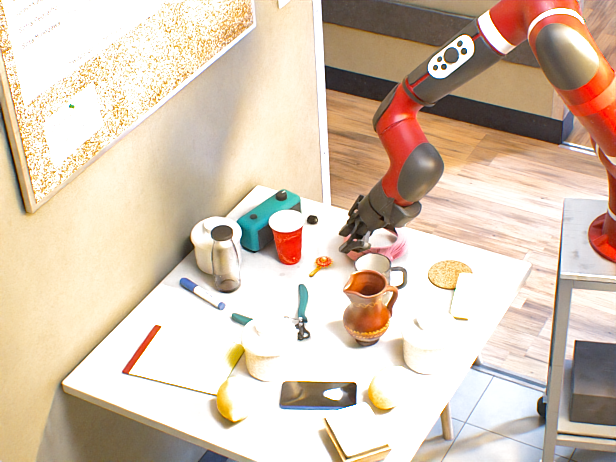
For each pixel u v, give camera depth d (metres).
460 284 2.605
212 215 2.883
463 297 2.580
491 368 3.515
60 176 2.289
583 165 4.309
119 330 2.613
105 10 2.274
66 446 2.592
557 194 4.179
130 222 2.580
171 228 2.734
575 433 3.011
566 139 4.446
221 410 2.355
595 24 5.127
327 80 4.795
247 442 2.337
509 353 3.565
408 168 2.428
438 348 2.406
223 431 2.363
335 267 2.747
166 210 2.695
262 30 2.859
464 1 4.288
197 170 2.767
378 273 2.487
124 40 2.353
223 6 2.638
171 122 2.618
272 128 3.033
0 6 2.023
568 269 2.709
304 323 2.601
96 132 2.352
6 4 2.033
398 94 2.451
